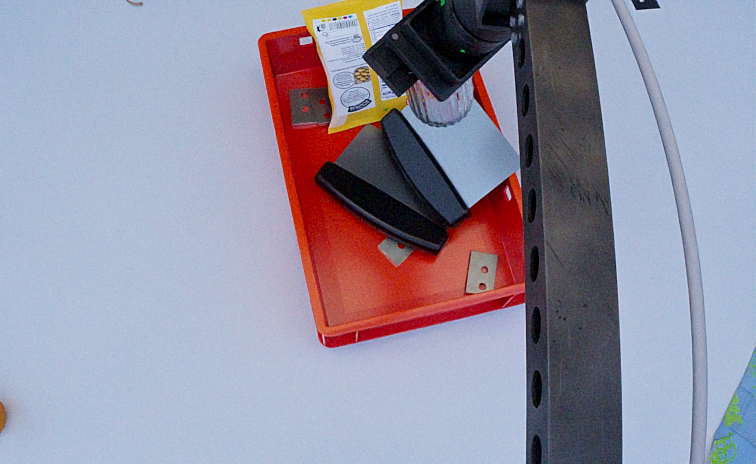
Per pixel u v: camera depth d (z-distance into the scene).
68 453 0.656
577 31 0.291
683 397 0.691
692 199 0.765
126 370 0.686
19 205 0.740
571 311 0.254
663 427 0.680
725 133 0.796
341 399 0.684
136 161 0.760
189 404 0.678
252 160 0.763
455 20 0.436
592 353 0.250
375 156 0.757
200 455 0.662
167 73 0.797
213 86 0.792
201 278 0.719
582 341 0.251
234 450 0.665
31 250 0.723
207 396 0.681
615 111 0.798
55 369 0.683
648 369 0.700
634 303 0.723
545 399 0.248
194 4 0.831
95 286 0.713
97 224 0.735
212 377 0.687
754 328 0.717
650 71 0.258
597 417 0.243
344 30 0.700
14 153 0.761
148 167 0.758
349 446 0.670
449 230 0.740
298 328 0.705
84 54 0.806
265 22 0.823
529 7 0.294
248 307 0.711
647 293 0.727
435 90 0.487
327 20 0.699
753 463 0.663
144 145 0.766
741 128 0.800
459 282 0.723
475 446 0.672
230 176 0.756
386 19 0.706
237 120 0.778
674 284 0.731
